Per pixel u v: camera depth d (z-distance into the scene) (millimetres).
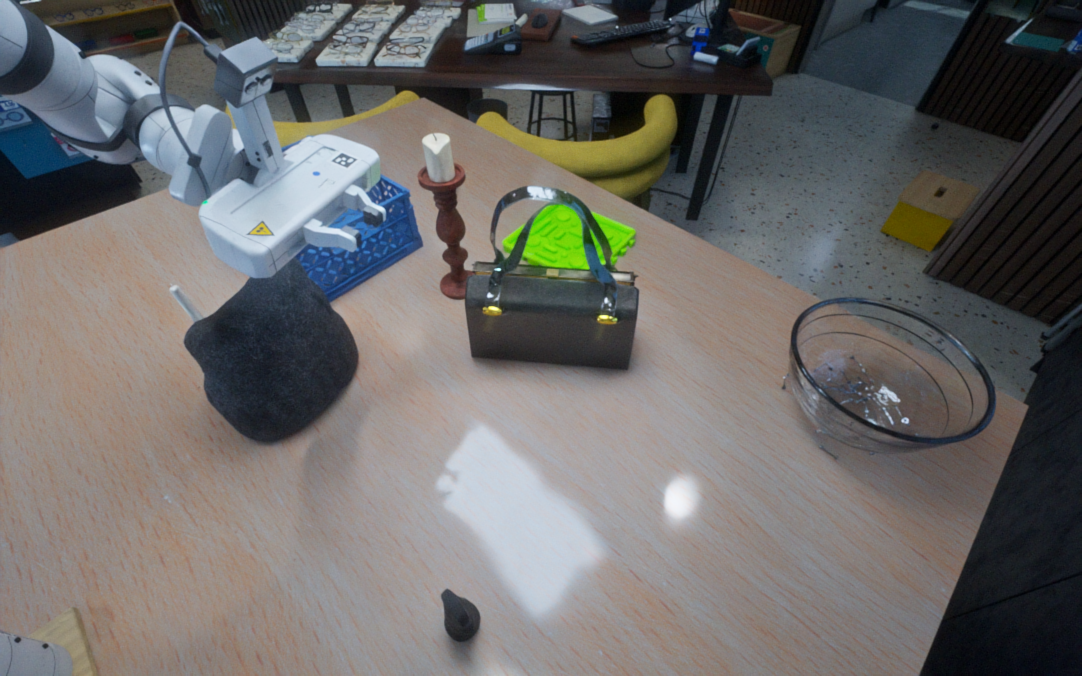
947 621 1034
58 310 856
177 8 4104
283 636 524
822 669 503
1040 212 1736
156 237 996
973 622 948
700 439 682
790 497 626
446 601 476
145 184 2613
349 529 600
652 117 1479
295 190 479
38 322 836
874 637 522
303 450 672
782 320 836
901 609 540
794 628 528
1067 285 1812
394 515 611
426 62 1748
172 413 713
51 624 522
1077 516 897
